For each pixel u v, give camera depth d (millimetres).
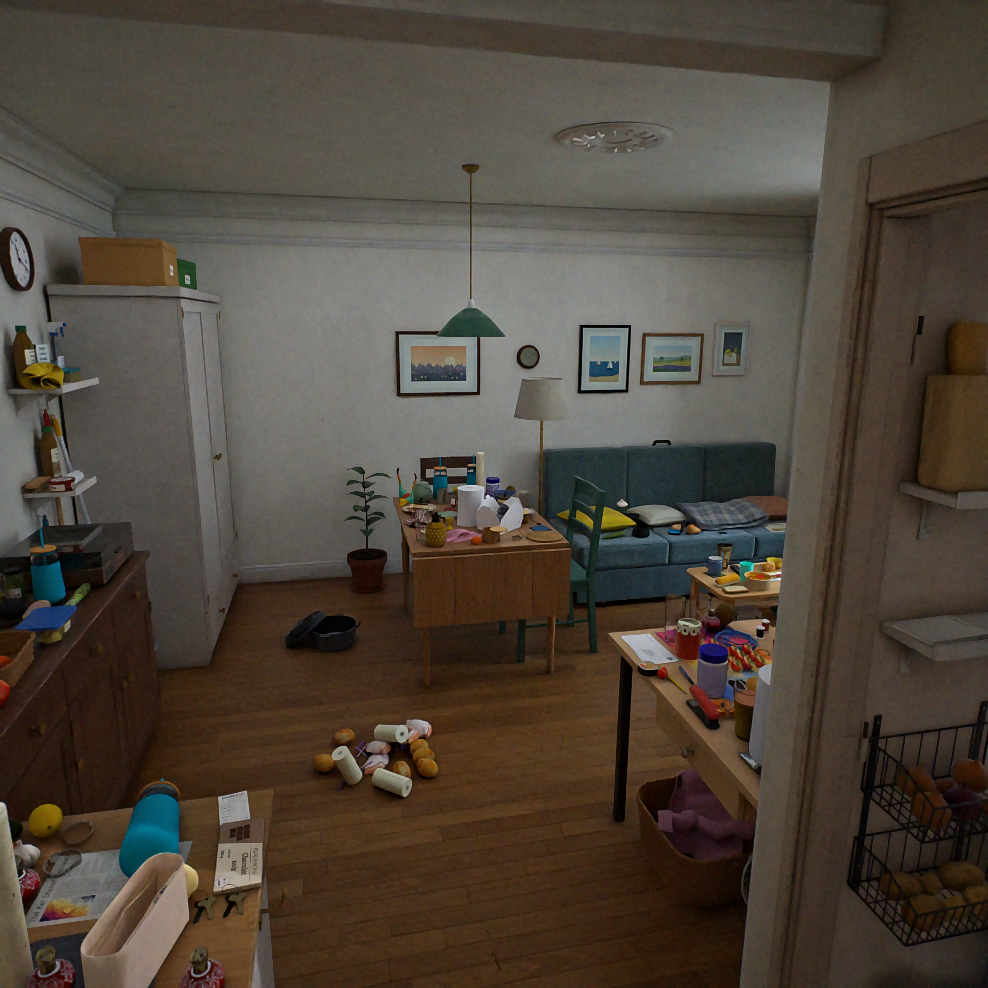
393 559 5305
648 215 5074
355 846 2554
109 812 1463
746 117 2766
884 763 1476
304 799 2804
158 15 988
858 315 1202
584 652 4068
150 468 3598
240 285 4676
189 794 2830
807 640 1351
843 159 1223
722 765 1830
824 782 1382
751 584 3931
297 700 3536
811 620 1337
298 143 3207
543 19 1007
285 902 2306
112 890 1262
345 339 4895
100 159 3547
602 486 5306
